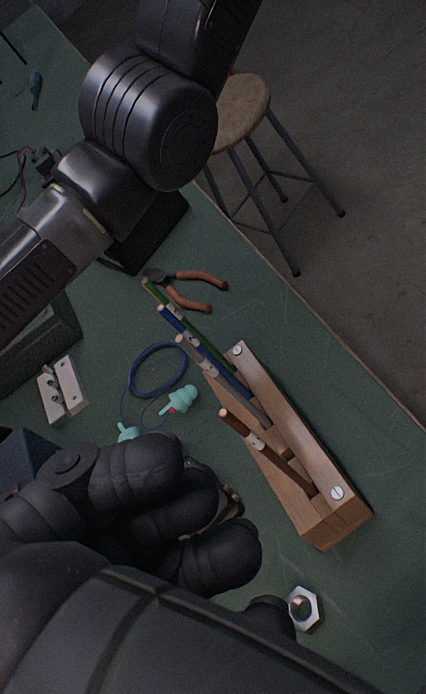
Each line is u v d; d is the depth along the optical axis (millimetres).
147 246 875
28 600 64
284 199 2084
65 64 1463
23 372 855
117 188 475
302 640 500
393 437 551
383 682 459
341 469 558
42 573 67
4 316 472
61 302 880
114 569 69
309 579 521
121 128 465
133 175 481
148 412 720
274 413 557
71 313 885
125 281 888
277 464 438
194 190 927
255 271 761
